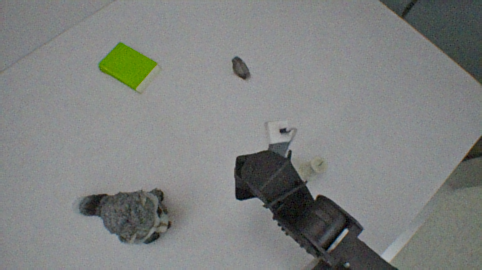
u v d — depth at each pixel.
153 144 0.740
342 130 0.754
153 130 0.754
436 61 0.839
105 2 0.912
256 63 0.830
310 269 0.618
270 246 0.649
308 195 0.370
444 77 0.818
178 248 0.647
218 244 0.650
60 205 0.680
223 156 0.728
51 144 0.740
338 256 0.293
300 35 0.870
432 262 1.296
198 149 0.735
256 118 0.766
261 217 0.673
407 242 1.333
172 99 0.788
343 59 0.838
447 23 1.217
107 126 0.759
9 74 0.826
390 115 0.770
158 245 0.649
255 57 0.838
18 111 0.778
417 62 0.837
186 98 0.789
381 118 0.767
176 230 0.662
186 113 0.772
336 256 0.293
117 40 0.867
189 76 0.815
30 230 0.657
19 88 0.807
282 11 0.907
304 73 0.818
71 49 0.857
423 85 0.807
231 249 0.646
